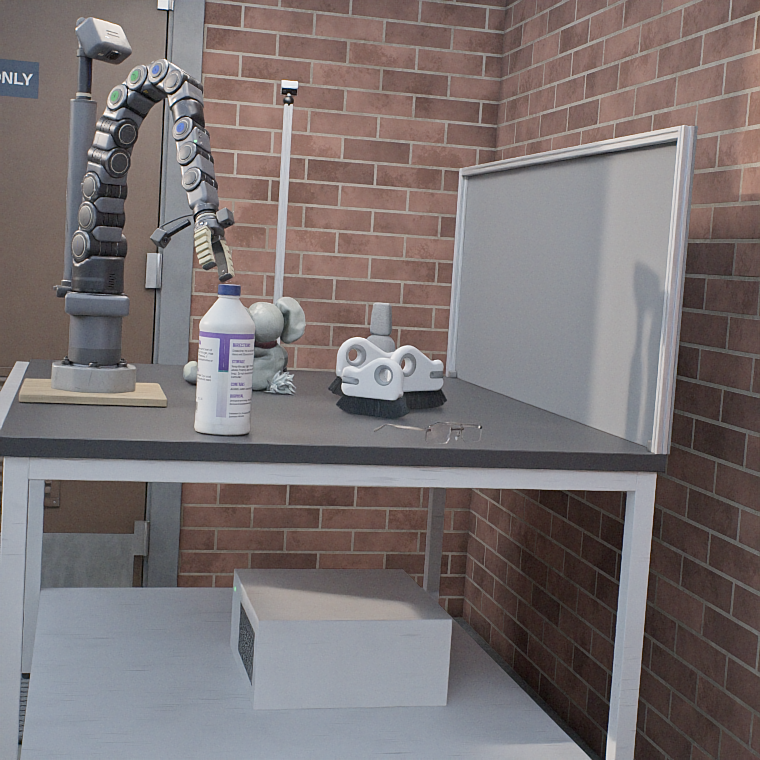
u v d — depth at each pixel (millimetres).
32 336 3634
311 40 3723
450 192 3863
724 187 2462
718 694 2406
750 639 2300
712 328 2485
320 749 2284
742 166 2397
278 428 2195
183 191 3673
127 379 2440
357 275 3826
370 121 3786
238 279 3747
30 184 3590
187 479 2001
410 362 2585
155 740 2278
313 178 3766
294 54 3716
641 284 2302
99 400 2350
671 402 2170
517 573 3529
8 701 1973
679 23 2684
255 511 3831
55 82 3577
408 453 2071
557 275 2708
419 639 2520
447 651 2537
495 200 3135
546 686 3279
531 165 2893
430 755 2288
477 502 3911
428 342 3897
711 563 2451
